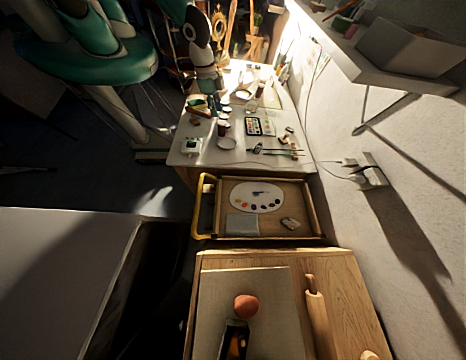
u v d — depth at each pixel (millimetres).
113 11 569
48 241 302
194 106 679
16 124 1377
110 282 282
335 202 533
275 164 618
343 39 330
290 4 556
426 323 287
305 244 569
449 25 287
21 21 1099
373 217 400
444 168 279
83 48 507
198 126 674
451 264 263
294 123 790
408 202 329
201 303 316
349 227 470
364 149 440
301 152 678
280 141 684
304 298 355
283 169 609
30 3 460
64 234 312
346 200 488
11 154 1218
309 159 662
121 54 536
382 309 363
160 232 501
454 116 272
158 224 474
